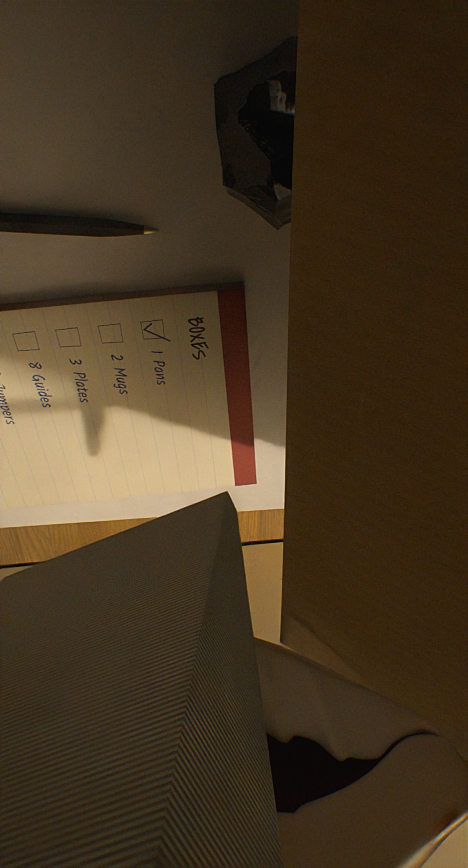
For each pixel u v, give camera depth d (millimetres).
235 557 51
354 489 308
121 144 342
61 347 405
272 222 359
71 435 449
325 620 381
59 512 505
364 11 195
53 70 318
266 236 380
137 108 332
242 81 306
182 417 447
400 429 272
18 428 441
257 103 306
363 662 382
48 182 351
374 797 51
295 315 271
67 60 316
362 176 222
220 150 324
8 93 322
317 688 55
